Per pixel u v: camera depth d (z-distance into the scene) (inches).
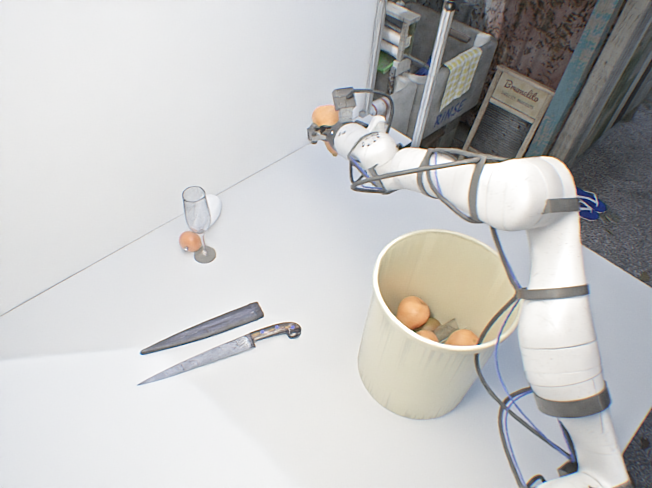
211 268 49.19
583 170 116.09
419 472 37.21
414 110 88.21
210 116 48.43
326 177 58.44
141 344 43.51
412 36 80.71
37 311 45.36
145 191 48.32
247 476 36.68
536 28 91.91
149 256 49.95
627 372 43.08
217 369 42.19
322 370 42.42
